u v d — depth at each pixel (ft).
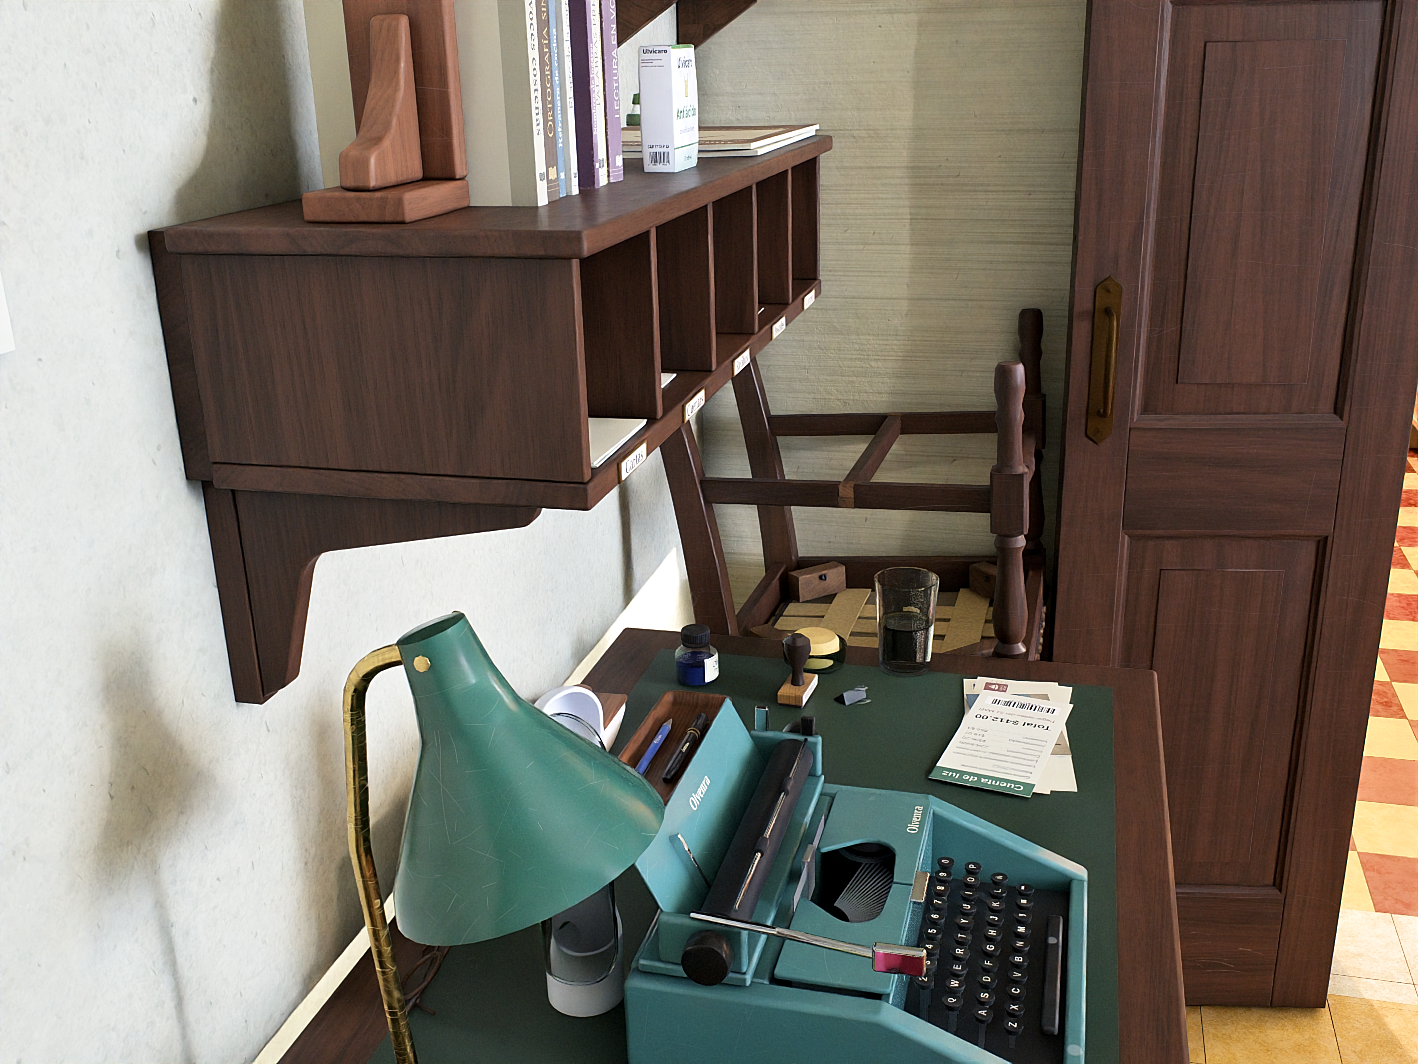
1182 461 6.202
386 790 3.964
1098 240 5.909
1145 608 6.469
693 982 3.135
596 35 3.211
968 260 6.479
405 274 2.673
